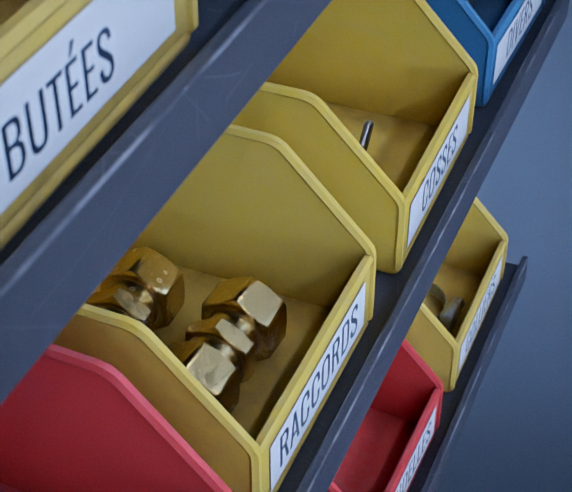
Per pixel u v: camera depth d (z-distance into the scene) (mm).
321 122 459
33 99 203
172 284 449
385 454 662
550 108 1006
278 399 394
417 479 654
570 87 988
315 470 405
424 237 510
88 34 215
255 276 476
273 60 270
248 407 431
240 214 460
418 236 511
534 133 1026
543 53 629
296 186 441
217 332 423
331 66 568
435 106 560
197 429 376
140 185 223
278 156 436
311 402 417
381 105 570
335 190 476
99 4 216
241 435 370
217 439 375
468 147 560
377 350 448
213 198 460
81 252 208
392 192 466
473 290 764
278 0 264
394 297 482
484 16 644
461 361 704
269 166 440
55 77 208
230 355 422
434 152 498
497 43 572
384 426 678
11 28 193
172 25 246
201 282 482
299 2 276
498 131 562
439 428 682
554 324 1140
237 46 249
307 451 421
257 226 460
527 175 1054
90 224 209
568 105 998
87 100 220
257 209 455
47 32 203
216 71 242
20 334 196
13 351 195
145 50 237
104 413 358
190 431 378
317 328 462
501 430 1249
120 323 361
